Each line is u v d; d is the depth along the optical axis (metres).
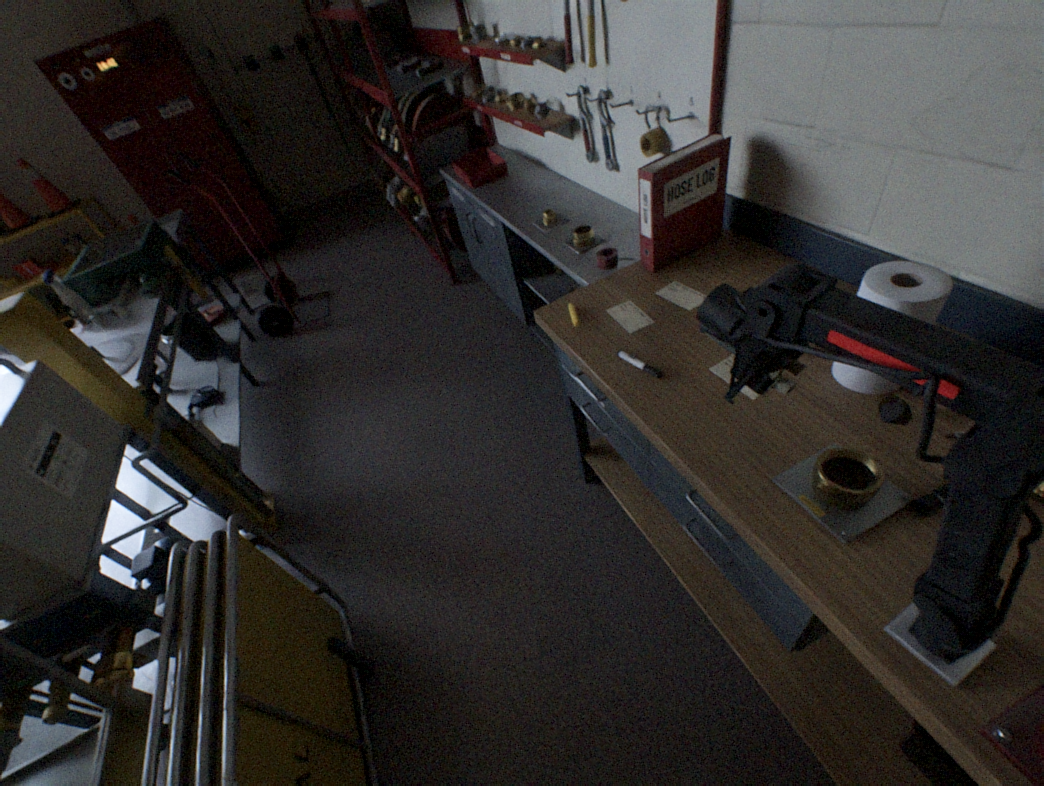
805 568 0.768
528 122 2.075
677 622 1.569
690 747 1.342
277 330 3.504
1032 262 0.864
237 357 3.042
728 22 1.197
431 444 2.407
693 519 1.089
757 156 1.295
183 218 3.283
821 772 1.242
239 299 3.692
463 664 1.646
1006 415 0.402
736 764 1.294
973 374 0.425
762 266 1.320
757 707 1.366
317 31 4.112
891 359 0.476
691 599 1.607
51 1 3.691
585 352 1.258
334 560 2.072
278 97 4.589
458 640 1.706
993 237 0.900
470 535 1.989
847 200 1.123
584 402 1.473
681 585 1.645
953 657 0.630
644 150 1.605
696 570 1.476
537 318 1.436
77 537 1.243
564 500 1.992
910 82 0.909
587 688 1.504
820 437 0.920
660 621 1.584
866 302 0.507
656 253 1.384
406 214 4.168
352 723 1.520
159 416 1.790
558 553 1.838
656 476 1.195
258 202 4.414
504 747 1.452
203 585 1.277
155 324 2.176
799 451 0.911
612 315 1.333
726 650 1.481
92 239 4.668
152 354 2.025
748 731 1.335
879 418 0.917
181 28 4.056
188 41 4.119
